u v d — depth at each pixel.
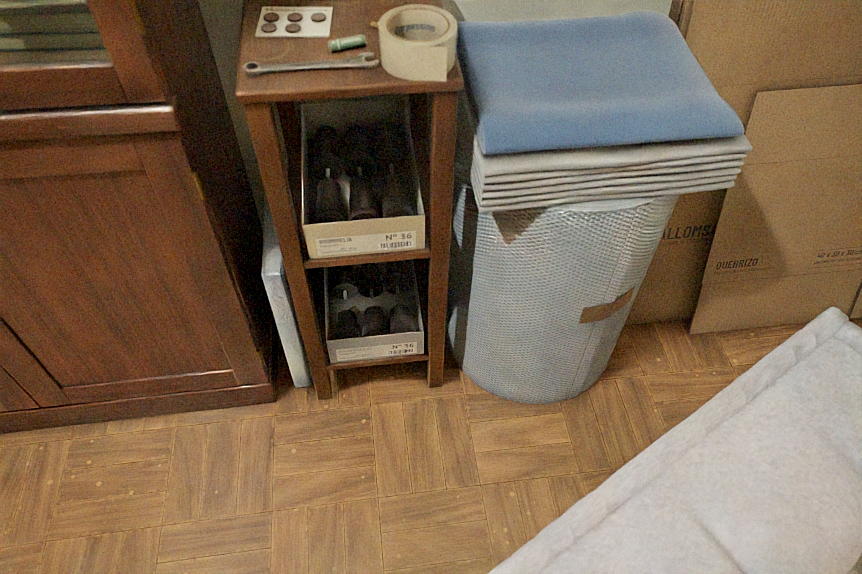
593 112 0.930
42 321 1.138
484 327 1.303
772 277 1.499
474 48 1.042
